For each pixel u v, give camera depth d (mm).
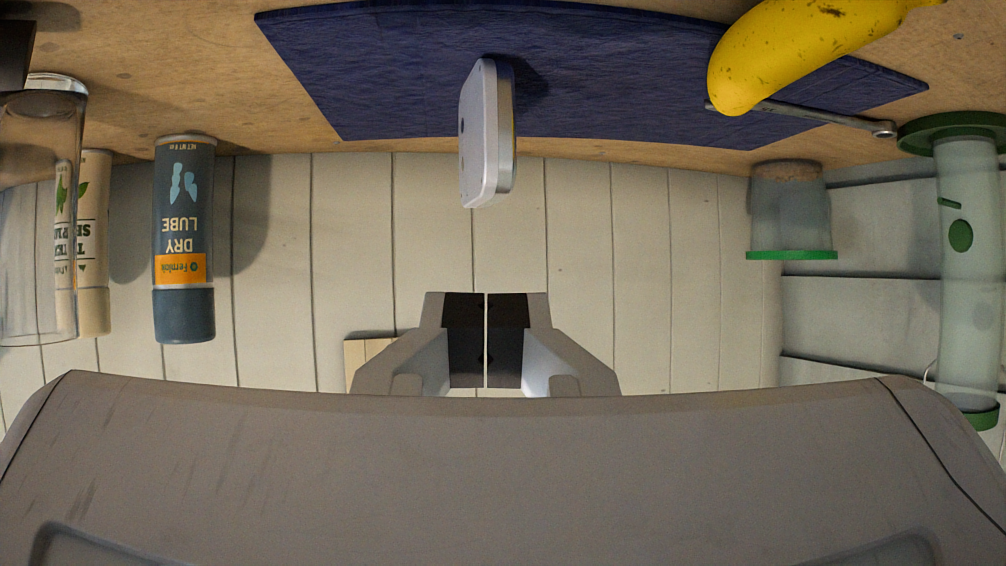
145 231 449
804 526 63
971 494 58
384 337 534
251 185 485
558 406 86
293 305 503
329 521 65
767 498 68
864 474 69
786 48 172
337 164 512
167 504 63
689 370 655
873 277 553
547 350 112
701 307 658
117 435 72
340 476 72
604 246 609
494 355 123
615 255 614
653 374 637
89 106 259
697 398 88
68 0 135
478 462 75
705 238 657
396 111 368
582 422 82
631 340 625
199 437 75
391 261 534
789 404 84
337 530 64
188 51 222
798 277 671
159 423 76
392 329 536
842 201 586
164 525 60
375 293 529
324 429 79
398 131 426
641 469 74
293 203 500
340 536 63
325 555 60
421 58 271
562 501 70
